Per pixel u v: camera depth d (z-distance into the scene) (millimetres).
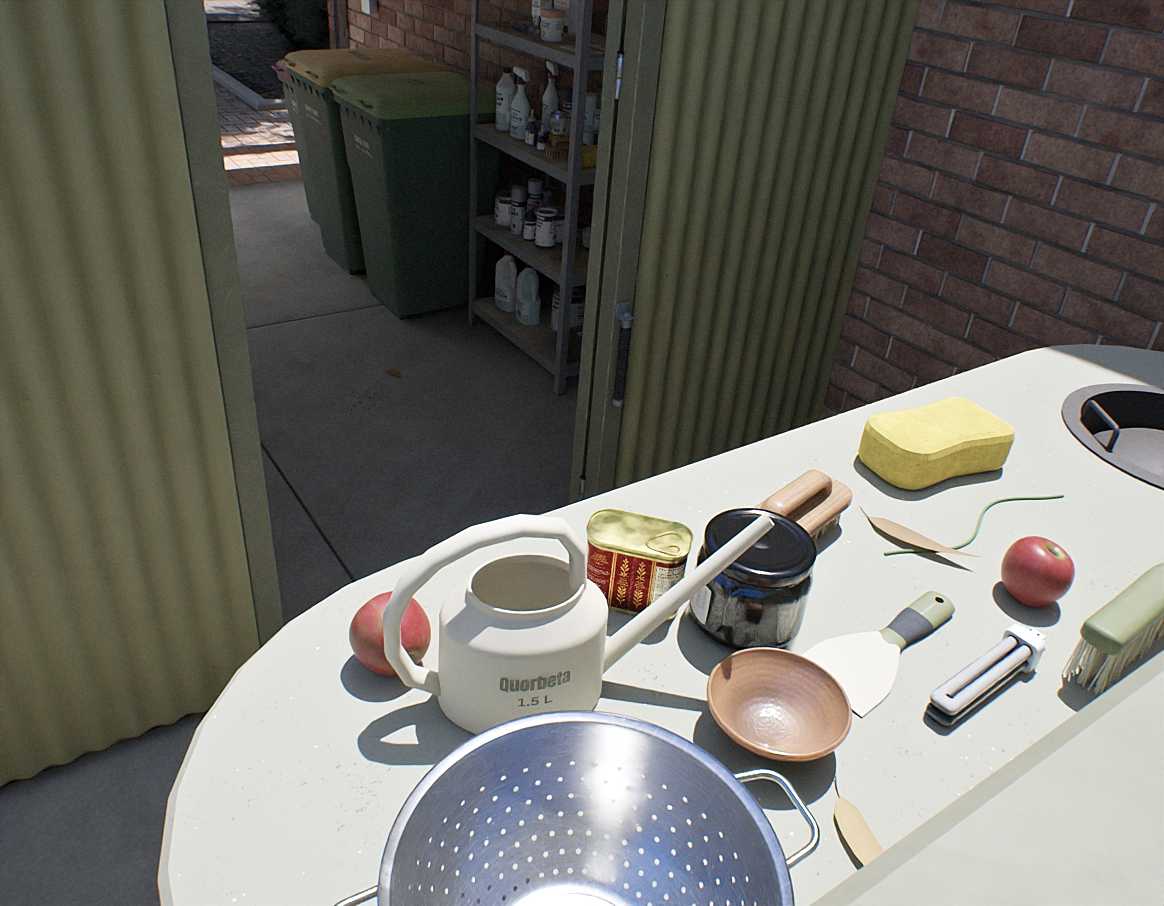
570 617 731
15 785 2120
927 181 2651
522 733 624
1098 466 1217
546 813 644
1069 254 2361
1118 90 2172
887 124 2698
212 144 1679
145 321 1766
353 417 3617
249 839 670
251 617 2226
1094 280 2324
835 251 2854
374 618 782
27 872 1946
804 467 1161
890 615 932
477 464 3398
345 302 4541
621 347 2482
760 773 604
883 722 810
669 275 2490
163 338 1791
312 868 654
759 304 2764
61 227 1596
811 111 2512
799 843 701
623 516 907
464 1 4545
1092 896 91
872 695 831
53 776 2147
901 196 2735
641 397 2647
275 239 5200
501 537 702
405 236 4149
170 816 689
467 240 4348
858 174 2731
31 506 1794
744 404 2943
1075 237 2338
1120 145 2197
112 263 1669
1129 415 1430
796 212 2661
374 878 651
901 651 889
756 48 2293
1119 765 106
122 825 2054
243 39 10233
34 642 1934
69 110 1527
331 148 4433
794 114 2477
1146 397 1416
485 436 3569
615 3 2127
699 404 2821
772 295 2783
